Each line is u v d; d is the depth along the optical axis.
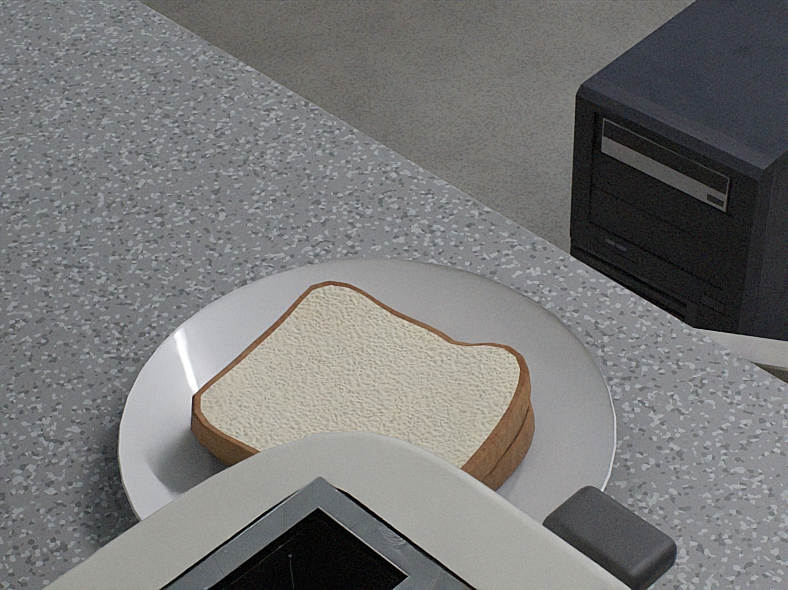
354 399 0.698
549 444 0.704
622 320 0.772
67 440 0.729
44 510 0.701
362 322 0.728
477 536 0.439
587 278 0.793
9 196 0.852
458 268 0.801
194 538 0.441
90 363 0.763
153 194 0.849
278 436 0.684
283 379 0.706
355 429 0.686
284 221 0.830
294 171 0.858
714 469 0.705
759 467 0.705
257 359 0.713
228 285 0.798
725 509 0.689
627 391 0.739
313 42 2.554
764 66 1.717
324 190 0.847
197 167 0.863
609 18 2.575
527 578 0.428
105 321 0.783
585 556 0.436
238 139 0.879
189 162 0.867
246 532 0.441
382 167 0.858
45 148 0.879
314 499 0.448
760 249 1.676
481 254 0.808
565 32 2.552
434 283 0.771
